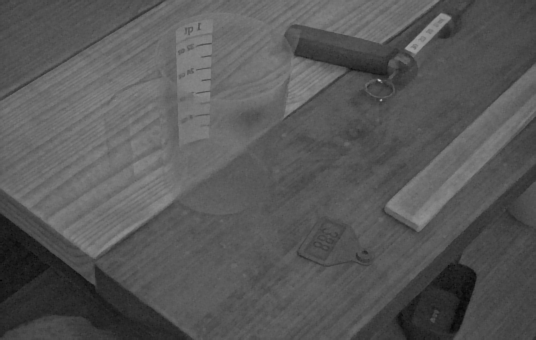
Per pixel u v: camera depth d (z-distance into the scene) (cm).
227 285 98.5
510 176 109.7
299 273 99.9
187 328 95.2
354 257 101.4
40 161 106.9
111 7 122.9
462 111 115.5
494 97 117.2
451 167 108.3
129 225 102.3
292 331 95.7
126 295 98.3
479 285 176.2
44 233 103.4
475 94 117.3
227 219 103.6
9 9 121.5
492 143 110.8
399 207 104.3
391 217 105.1
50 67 116.0
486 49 122.3
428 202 105.0
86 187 105.1
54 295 169.4
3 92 112.9
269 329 95.7
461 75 119.2
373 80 115.3
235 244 101.7
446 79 118.6
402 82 116.8
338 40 118.0
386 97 113.6
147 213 103.4
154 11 122.9
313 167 108.8
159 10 123.1
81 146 108.6
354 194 106.8
